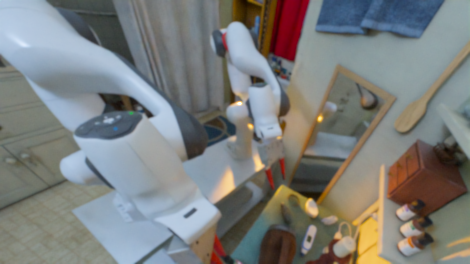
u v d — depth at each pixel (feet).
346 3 2.336
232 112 3.037
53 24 0.911
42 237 3.729
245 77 2.968
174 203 0.848
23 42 0.837
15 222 3.779
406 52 1.994
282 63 7.997
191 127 1.045
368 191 2.852
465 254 1.084
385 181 1.782
